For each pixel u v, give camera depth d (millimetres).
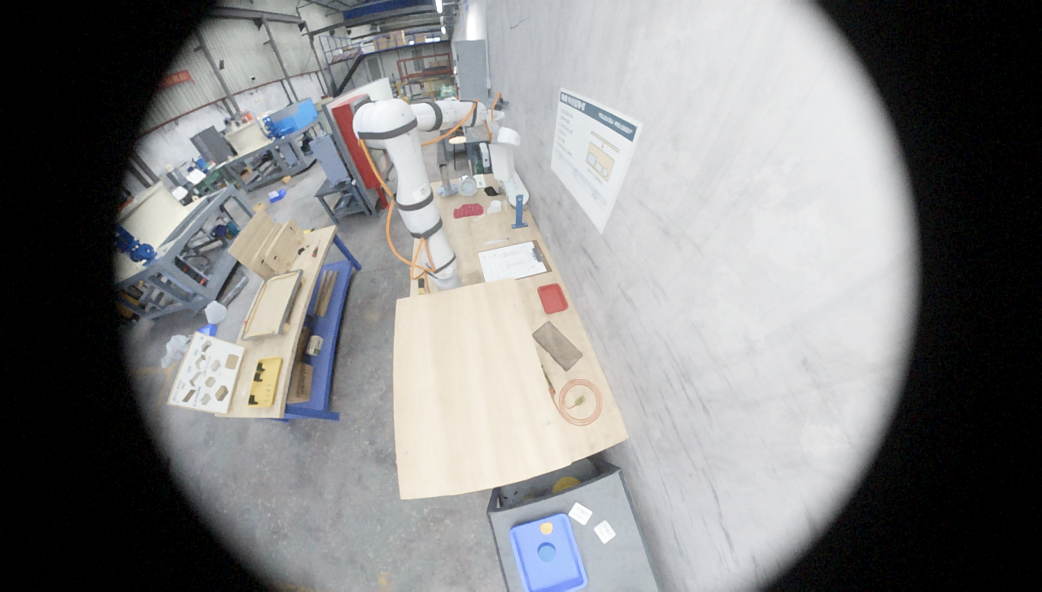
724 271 276
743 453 231
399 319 581
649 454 499
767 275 209
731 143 218
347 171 2224
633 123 386
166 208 1184
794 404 166
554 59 599
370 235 2349
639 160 406
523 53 828
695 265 330
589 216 662
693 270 336
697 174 287
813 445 131
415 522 852
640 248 469
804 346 162
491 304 619
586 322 836
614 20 316
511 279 675
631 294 532
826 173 119
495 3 995
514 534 424
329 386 1216
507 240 1160
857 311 105
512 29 865
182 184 3279
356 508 846
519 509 484
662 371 445
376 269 2030
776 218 186
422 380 482
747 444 227
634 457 577
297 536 640
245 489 712
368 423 1193
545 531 431
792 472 147
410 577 638
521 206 1147
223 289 1781
